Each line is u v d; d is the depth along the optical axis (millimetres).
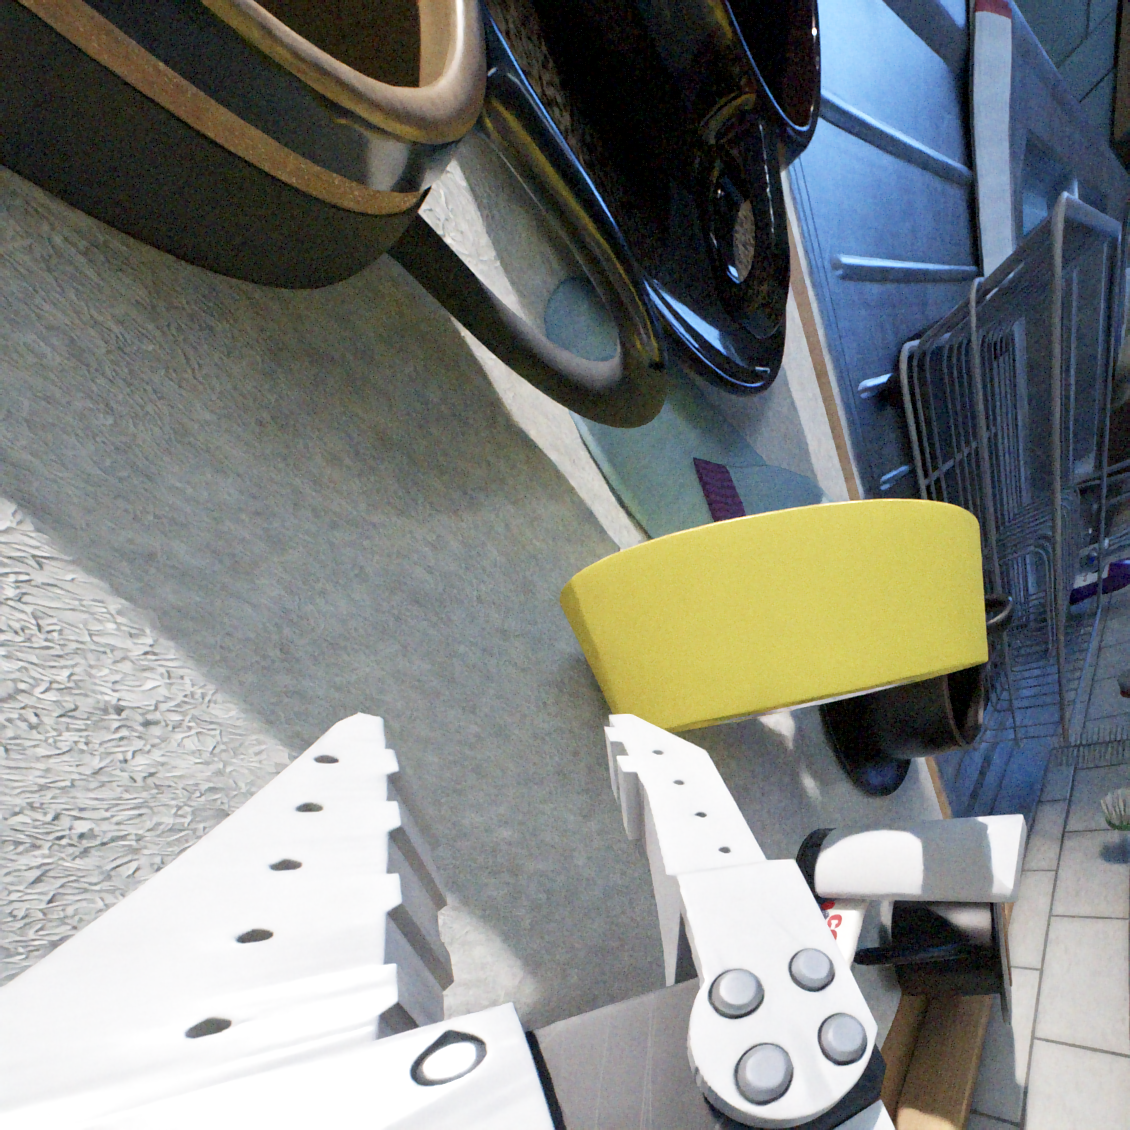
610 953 178
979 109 527
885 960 303
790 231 287
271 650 123
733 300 186
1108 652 970
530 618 162
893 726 303
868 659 119
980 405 357
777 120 174
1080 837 598
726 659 115
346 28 124
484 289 148
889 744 317
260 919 56
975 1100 403
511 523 160
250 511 123
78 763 107
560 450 173
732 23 159
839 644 115
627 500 190
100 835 108
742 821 87
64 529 108
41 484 108
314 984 53
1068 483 1202
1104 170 1227
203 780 116
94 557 110
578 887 168
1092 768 699
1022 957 492
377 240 120
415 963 65
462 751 146
